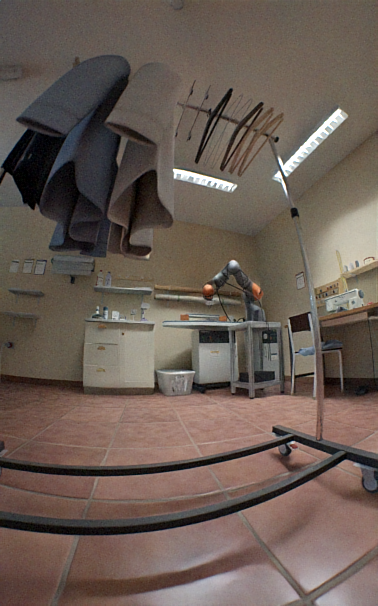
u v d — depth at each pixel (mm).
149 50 949
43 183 463
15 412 1056
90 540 273
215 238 3695
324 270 2419
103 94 311
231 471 650
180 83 391
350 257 2041
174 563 242
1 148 1500
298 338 2808
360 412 1045
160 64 421
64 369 2428
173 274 3262
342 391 1711
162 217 508
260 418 1296
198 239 3567
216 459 567
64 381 2384
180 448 879
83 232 528
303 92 1260
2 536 191
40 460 582
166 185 447
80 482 509
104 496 461
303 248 740
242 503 333
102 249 767
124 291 2847
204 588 180
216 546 292
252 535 317
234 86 1312
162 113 325
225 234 3796
